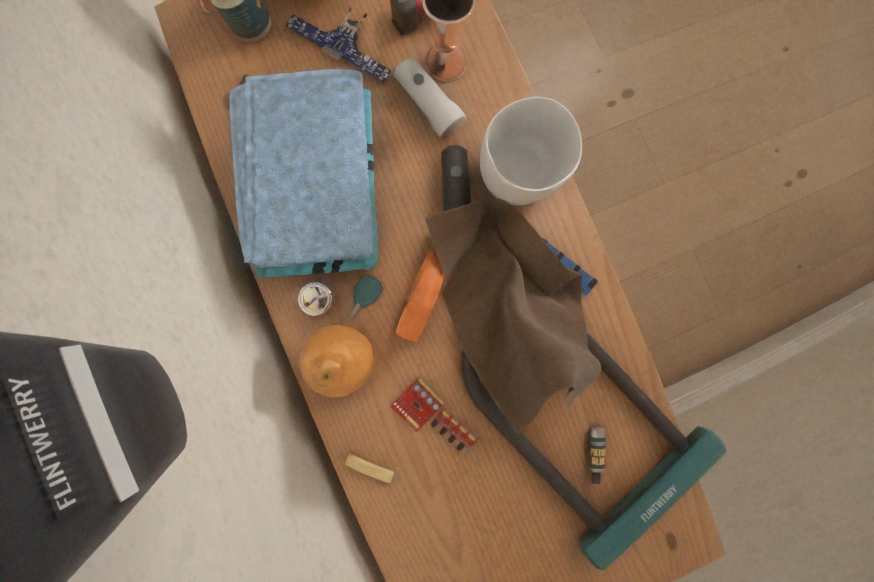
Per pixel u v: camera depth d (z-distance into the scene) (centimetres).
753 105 127.2
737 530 63.5
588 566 48.9
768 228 126.0
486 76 50.7
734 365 117.7
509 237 48.1
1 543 8.8
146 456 16.1
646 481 47.6
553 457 49.3
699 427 47.9
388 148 50.5
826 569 48.6
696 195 126.4
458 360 49.7
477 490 49.2
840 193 126.2
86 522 12.0
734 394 106.1
